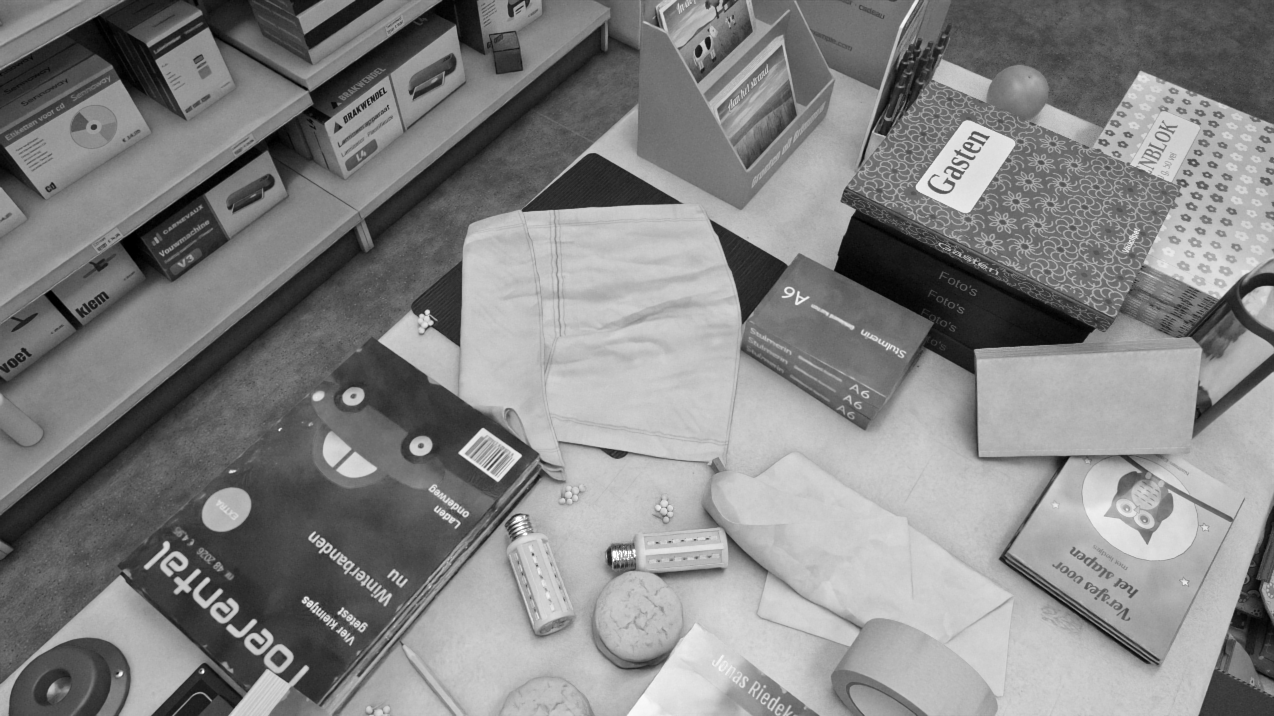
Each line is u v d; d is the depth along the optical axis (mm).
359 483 745
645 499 796
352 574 701
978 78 1133
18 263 1578
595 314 903
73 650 683
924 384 871
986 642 727
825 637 728
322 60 1861
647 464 816
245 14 1943
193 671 705
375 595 692
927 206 771
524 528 745
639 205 989
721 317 900
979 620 738
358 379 802
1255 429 850
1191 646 732
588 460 817
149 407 1944
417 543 716
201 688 692
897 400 860
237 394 2034
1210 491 782
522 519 750
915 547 763
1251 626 1479
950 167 799
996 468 821
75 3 1388
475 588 747
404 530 722
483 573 755
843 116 1088
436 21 2262
